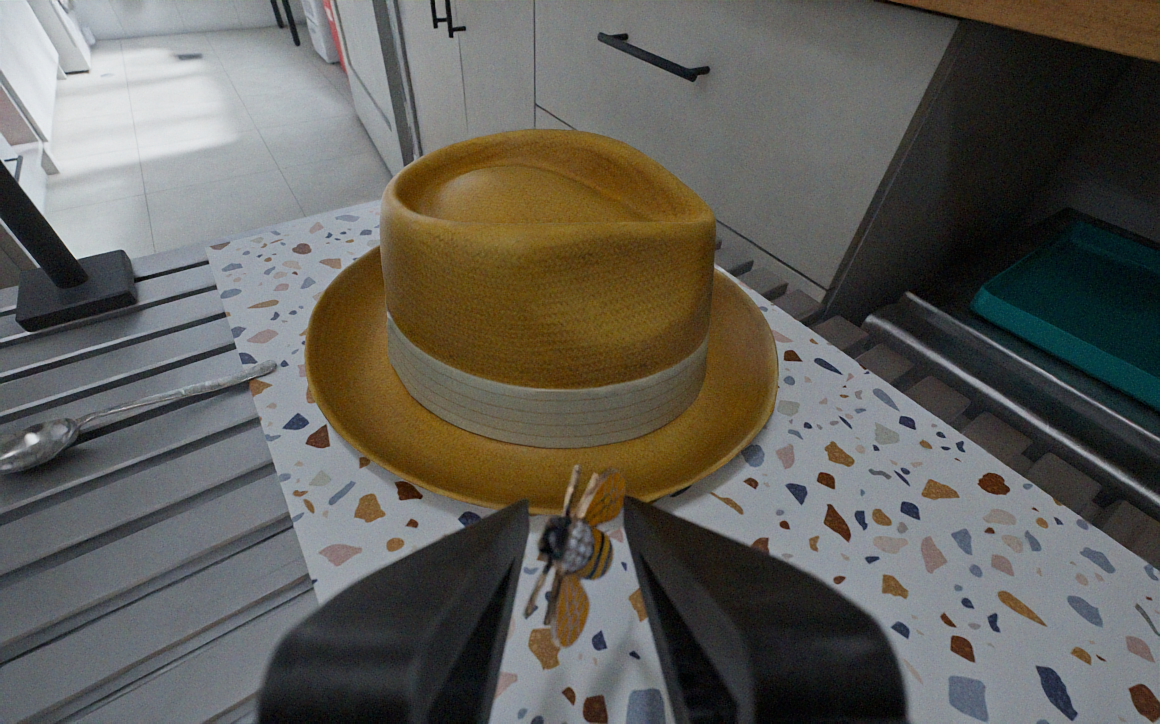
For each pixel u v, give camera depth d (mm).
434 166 291
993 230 783
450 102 1293
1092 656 218
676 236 235
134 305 352
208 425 284
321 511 249
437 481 250
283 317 346
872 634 66
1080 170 735
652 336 249
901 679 63
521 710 195
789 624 67
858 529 255
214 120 2335
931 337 503
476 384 256
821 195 547
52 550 232
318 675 64
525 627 216
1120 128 688
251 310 349
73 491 258
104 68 2749
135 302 350
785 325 364
